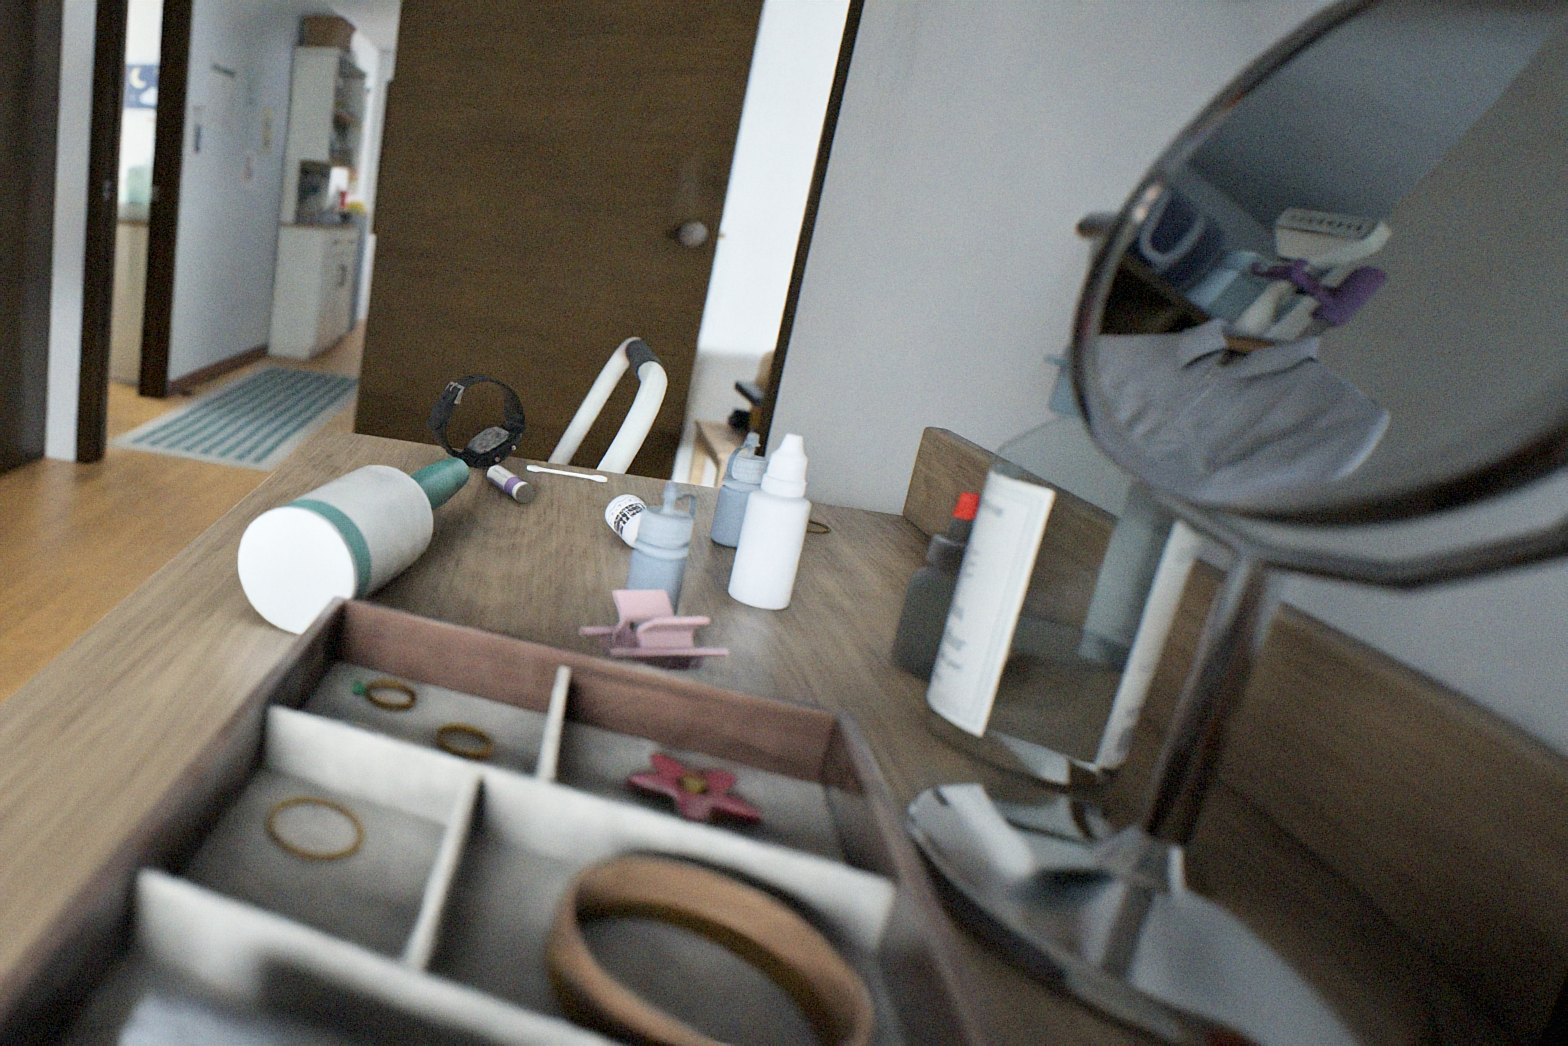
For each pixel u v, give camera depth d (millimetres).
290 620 449
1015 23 711
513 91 2757
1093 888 283
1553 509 290
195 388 5242
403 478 513
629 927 266
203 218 5077
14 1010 193
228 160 5309
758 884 270
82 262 3497
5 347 3308
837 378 992
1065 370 360
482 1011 208
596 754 353
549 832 292
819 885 264
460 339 2960
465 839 278
